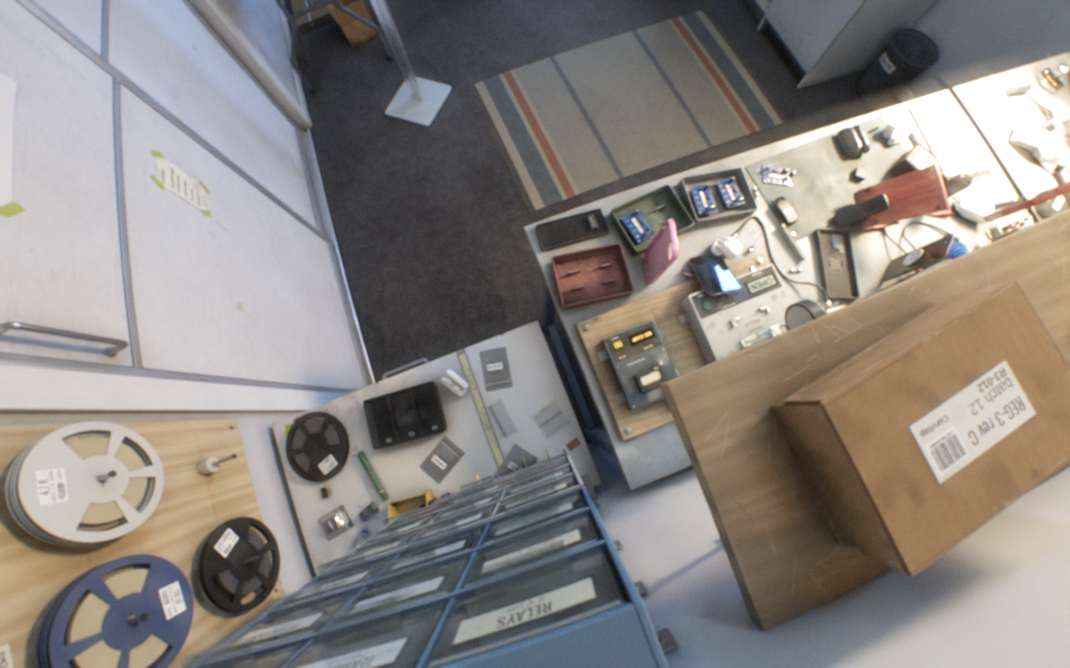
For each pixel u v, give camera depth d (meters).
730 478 0.262
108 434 0.452
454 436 0.822
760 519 0.256
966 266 0.275
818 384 0.243
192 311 0.765
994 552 0.212
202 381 0.723
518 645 0.128
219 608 0.524
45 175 0.518
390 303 1.669
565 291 0.721
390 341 1.641
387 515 0.802
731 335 0.632
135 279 0.643
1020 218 0.677
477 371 0.841
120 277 0.612
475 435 0.820
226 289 0.901
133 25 0.844
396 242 1.714
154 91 0.868
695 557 0.386
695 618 0.290
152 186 0.747
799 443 0.249
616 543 0.496
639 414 0.664
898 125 0.701
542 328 1.614
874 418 0.205
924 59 1.498
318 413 0.834
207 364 0.761
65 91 0.585
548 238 0.734
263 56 1.528
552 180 1.716
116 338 0.571
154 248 0.709
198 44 1.131
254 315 0.983
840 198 0.723
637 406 0.639
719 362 0.275
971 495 0.194
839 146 0.740
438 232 1.709
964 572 0.210
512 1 1.918
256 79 1.497
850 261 0.700
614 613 0.128
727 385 0.272
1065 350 0.259
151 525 0.496
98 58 0.668
